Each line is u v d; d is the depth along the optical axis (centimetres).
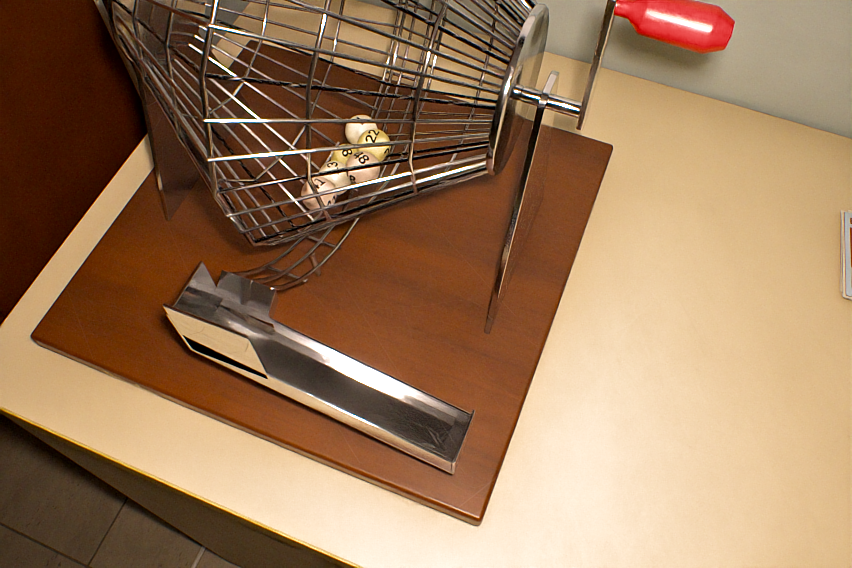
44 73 62.4
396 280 48.9
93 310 47.7
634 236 53.2
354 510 43.3
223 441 45.4
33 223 67.1
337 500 43.6
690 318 49.8
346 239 50.5
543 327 47.1
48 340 46.6
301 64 59.1
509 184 52.9
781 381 47.4
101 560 117.2
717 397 46.9
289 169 45.6
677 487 44.0
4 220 63.6
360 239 50.5
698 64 58.4
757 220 53.9
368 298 48.2
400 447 39.4
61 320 47.3
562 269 49.3
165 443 45.4
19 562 116.9
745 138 58.0
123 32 37.1
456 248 50.2
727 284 51.1
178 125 33.8
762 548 42.1
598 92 60.4
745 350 48.6
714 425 45.9
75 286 48.6
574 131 58.3
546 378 47.6
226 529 59.1
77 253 52.4
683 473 44.4
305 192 43.5
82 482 123.6
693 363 48.1
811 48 53.3
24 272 68.1
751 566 41.6
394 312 47.7
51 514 120.8
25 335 49.1
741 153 57.2
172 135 48.2
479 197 52.3
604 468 44.6
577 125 35.9
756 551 42.1
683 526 42.8
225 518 51.0
